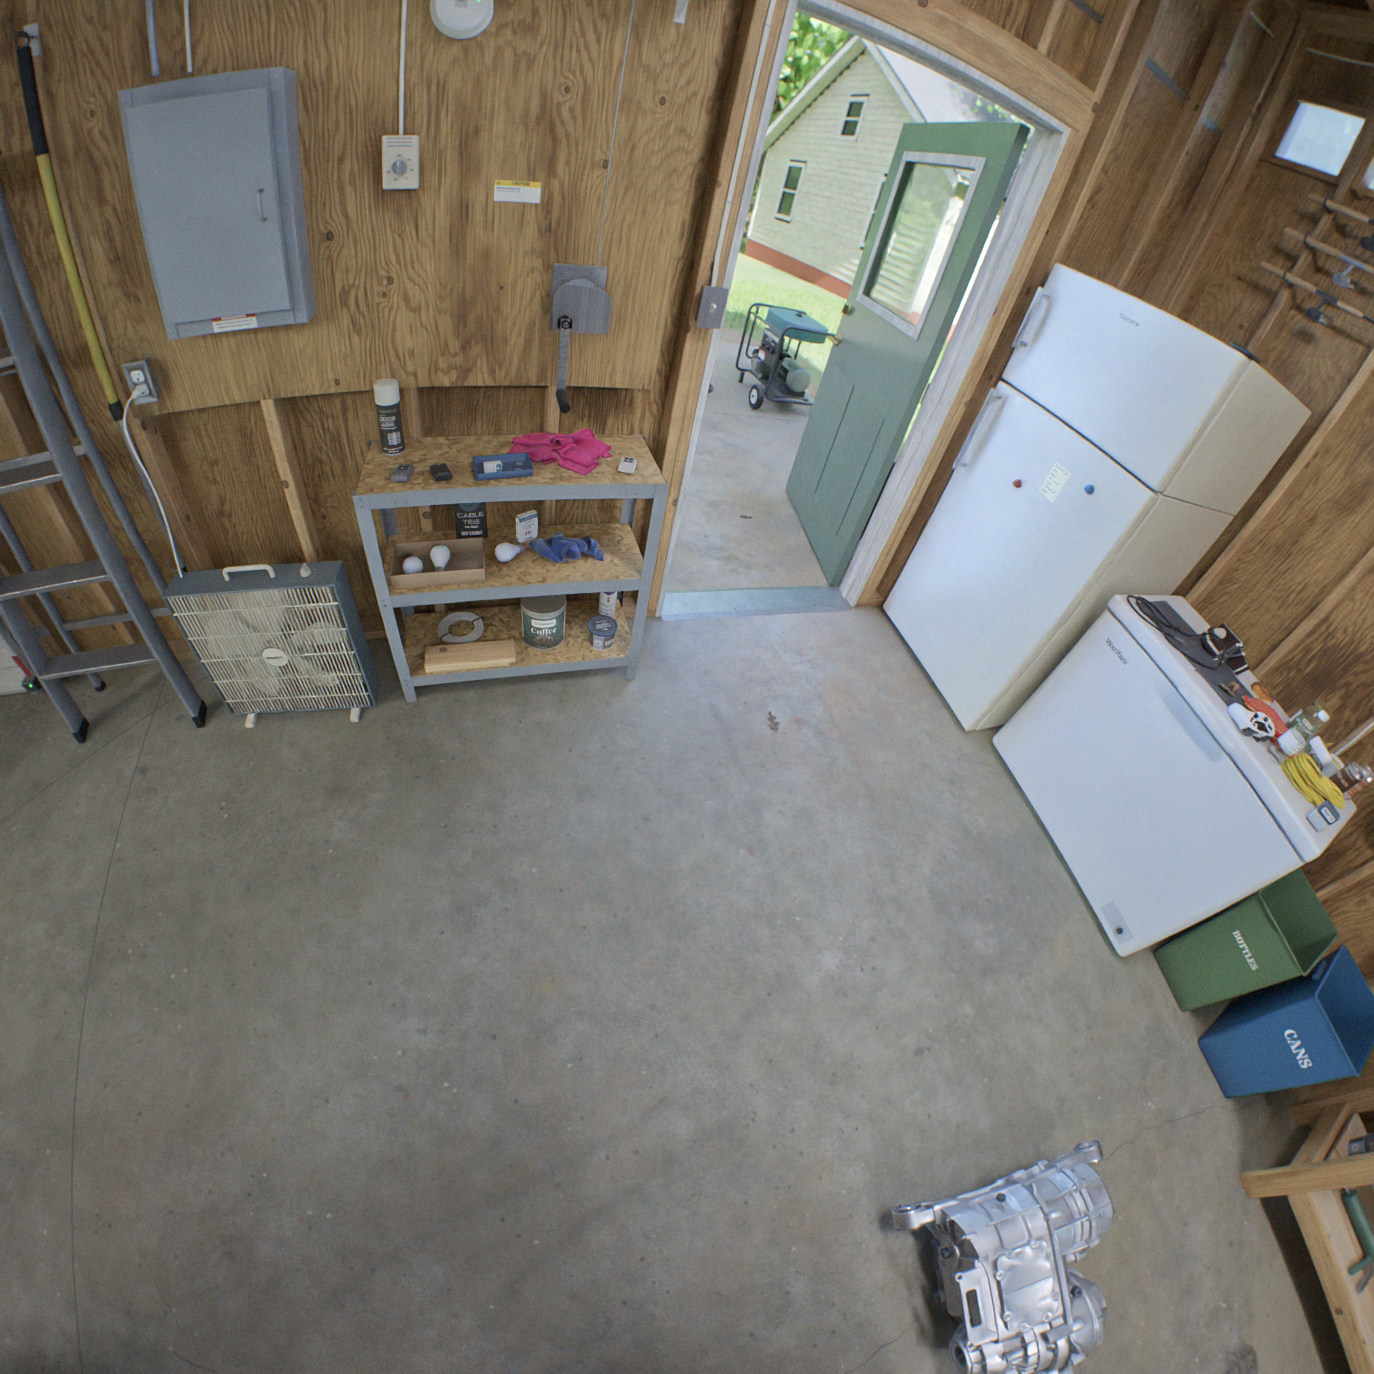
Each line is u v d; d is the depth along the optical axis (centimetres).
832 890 165.8
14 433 90.8
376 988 122.5
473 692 188.2
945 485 216.0
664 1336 84.1
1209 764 130.6
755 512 302.5
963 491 201.1
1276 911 145.2
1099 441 142.8
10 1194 59.7
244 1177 85.6
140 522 134.1
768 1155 114.7
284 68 60.8
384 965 126.6
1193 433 114.6
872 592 258.0
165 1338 56.0
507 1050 120.7
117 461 117.7
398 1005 121.3
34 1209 60.5
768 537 287.7
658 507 151.0
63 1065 84.1
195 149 63.3
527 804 165.5
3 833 111.7
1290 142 96.8
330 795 152.6
